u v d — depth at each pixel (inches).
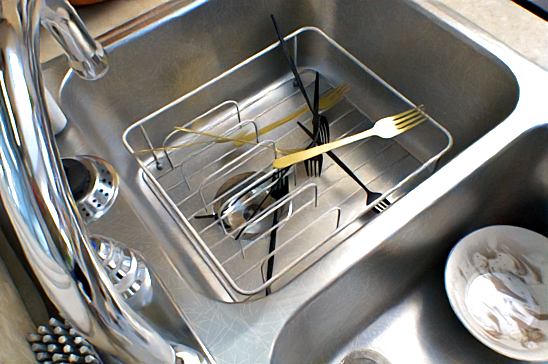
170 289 15.61
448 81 23.19
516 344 20.49
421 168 21.62
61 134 19.26
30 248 6.83
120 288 14.43
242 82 28.79
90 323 7.71
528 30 21.27
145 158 27.39
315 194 23.58
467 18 21.87
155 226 23.77
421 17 22.49
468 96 22.67
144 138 26.78
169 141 27.94
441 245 22.09
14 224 6.80
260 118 29.02
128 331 8.57
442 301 22.59
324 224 25.03
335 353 21.35
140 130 26.23
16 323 13.80
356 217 20.47
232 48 26.56
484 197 21.17
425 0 22.43
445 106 24.22
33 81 6.93
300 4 27.39
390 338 21.81
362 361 21.35
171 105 24.40
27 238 6.78
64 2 10.11
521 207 22.99
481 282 22.58
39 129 6.76
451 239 22.59
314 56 30.27
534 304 21.91
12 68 6.77
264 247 24.52
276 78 30.22
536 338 20.64
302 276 15.61
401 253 18.54
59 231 6.85
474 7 22.23
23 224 6.70
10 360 11.80
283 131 28.43
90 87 22.40
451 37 21.68
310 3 27.41
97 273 7.47
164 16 22.77
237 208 24.82
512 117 18.61
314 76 30.54
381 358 21.39
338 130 28.24
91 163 17.56
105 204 17.31
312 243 24.48
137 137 26.37
